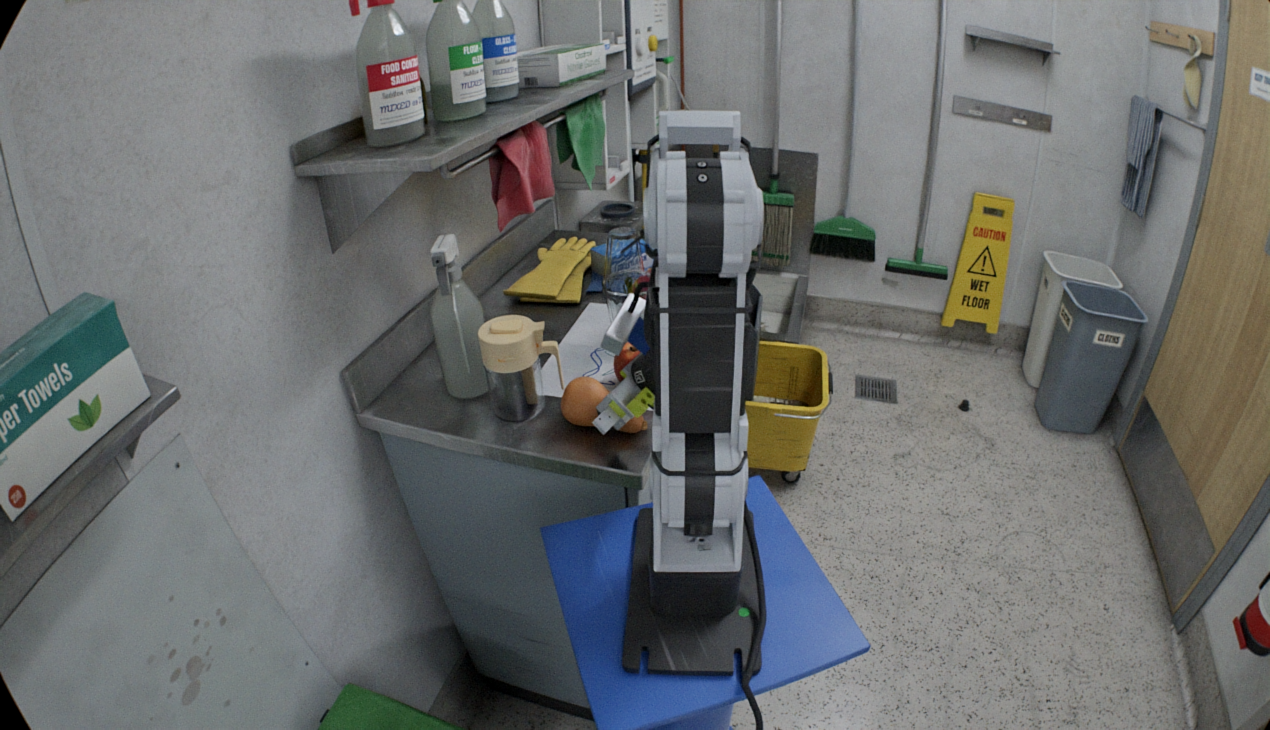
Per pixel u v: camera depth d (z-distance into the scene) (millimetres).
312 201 771
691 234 415
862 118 2353
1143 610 1398
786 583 616
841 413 2347
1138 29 1701
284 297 750
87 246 436
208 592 630
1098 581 1535
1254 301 1152
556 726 1334
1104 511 1777
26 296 368
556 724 1339
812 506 1948
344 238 804
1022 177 2245
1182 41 1416
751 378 1842
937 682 1361
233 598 675
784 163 2555
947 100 2193
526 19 1237
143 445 538
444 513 1007
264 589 736
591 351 1057
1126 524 1708
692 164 421
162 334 556
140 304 519
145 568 530
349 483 931
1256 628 791
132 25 413
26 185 344
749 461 1971
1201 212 1458
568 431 882
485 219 1247
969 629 1486
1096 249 2271
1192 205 1516
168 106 499
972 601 1565
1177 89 1541
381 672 1030
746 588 602
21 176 335
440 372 1016
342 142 789
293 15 640
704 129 464
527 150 926
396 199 957
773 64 2343
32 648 348
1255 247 1141
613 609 597
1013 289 2511
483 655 1284
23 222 349
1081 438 2119
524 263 1375
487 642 1236
